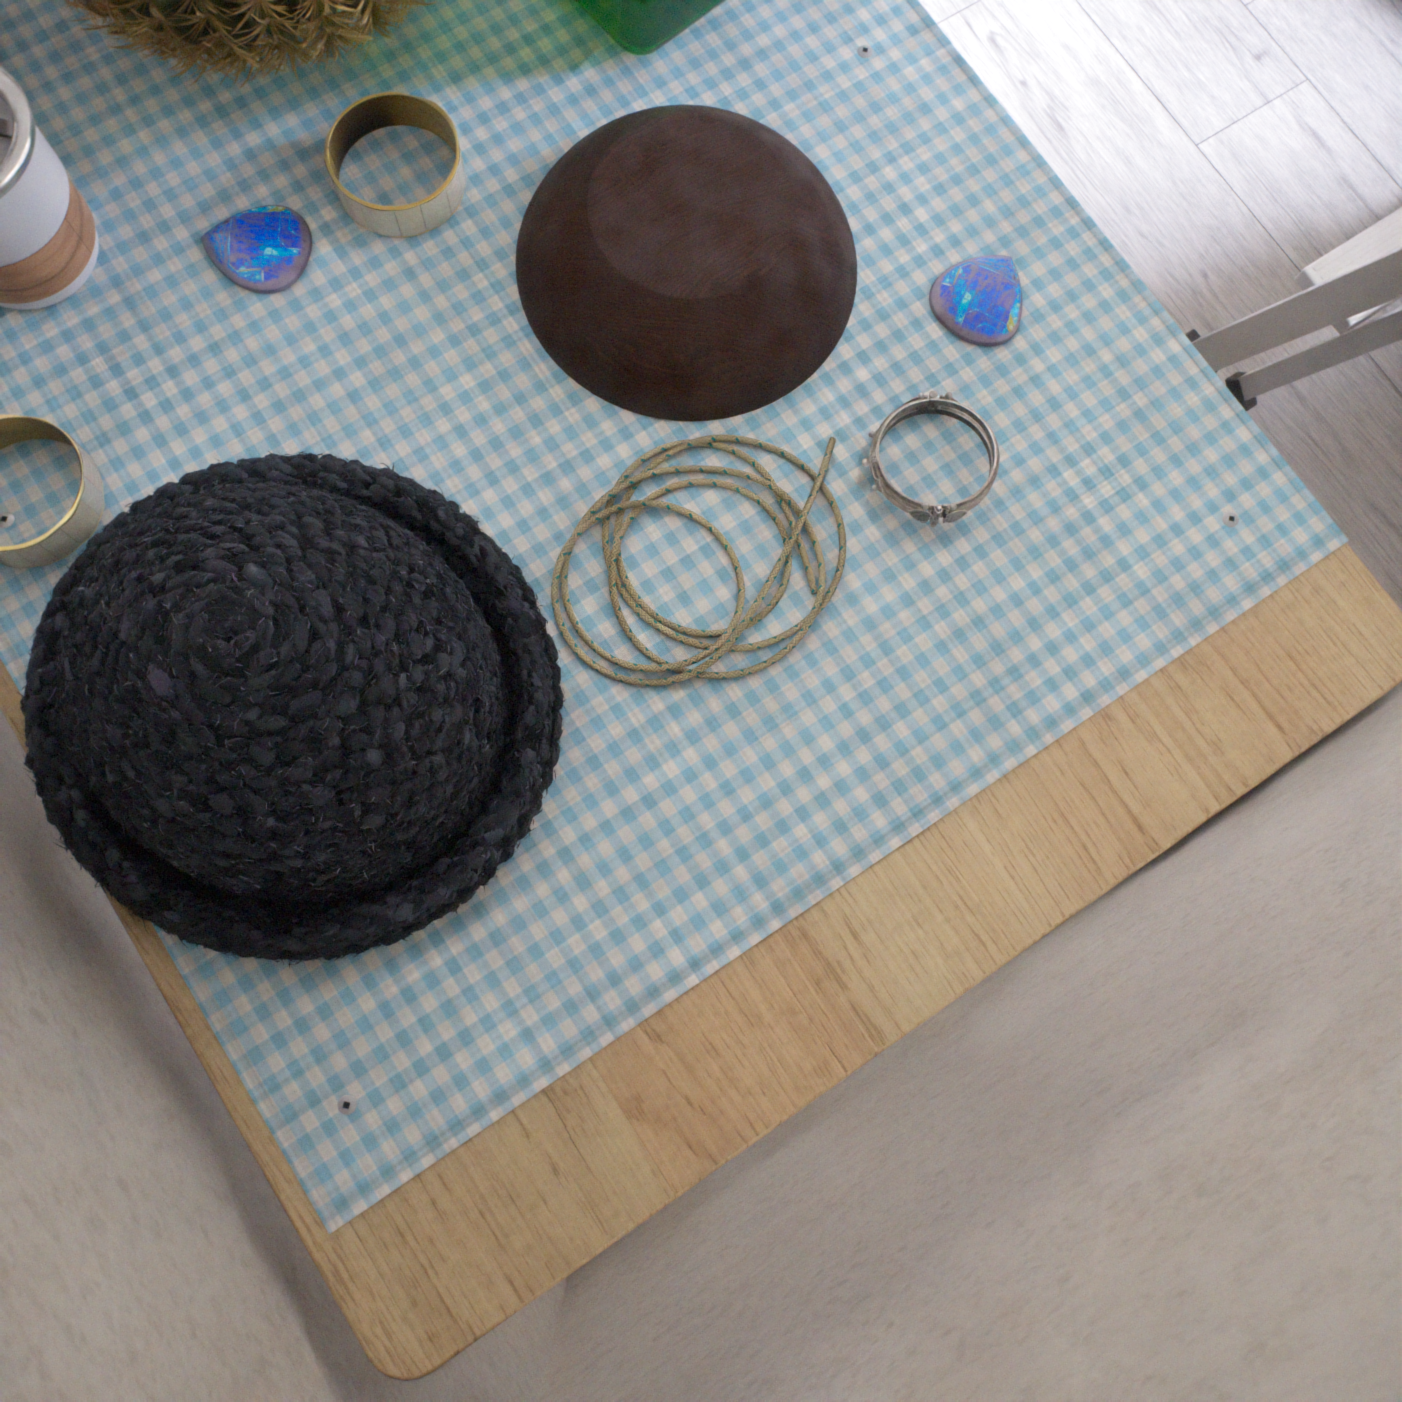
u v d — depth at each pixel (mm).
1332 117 1649
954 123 681
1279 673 621
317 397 625
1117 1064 710
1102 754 606
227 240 633
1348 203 1620
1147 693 615
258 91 663
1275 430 1541
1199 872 1084
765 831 588
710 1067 563
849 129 677
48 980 511
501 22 680
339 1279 535
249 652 463
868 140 676
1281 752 611
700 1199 1126
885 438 637
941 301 650
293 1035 556
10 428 598
